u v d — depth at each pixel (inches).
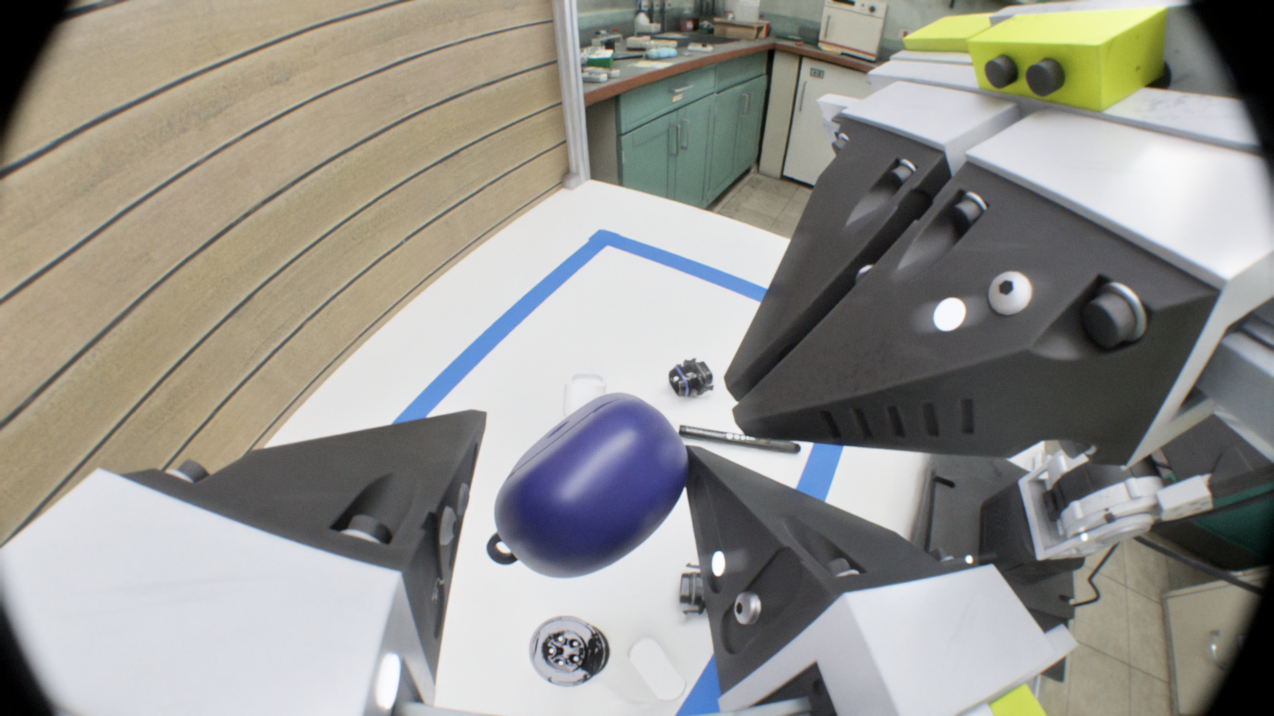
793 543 2.32
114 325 8.61
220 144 9.98
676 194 64.26
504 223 27.62
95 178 6.54
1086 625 28.77
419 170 19.61
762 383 3.04
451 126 19.85
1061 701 24.37
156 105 7.29
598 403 4.13
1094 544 7.17
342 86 13.30
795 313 3.00
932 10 56.92
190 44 7.24
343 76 13.06
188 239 10.38
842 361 2.39
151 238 9.00
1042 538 8.59
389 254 20.51
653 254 25.05
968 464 13.96
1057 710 23.91
